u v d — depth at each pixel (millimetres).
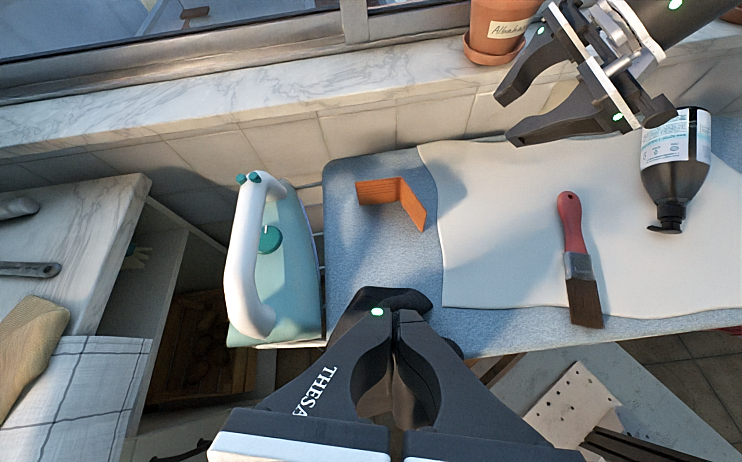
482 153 459
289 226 365
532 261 359
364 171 465
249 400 949
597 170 421
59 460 304
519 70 254
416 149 479
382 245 392
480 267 362
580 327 316
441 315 337
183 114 408
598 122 183
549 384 604
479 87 467
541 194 409
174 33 448
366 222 414
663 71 479
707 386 942
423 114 505
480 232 387
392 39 445
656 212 376
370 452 59
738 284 322
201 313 1127
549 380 608
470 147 468
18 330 336
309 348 1123
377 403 234
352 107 474
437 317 336
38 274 388
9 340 332
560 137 215
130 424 449
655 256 347
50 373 322
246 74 447
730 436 874
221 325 1049
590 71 180
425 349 103
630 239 361
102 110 434
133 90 455
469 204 412
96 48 453
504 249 371
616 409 555
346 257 388
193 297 1039
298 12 444
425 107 491
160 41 449
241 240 273
